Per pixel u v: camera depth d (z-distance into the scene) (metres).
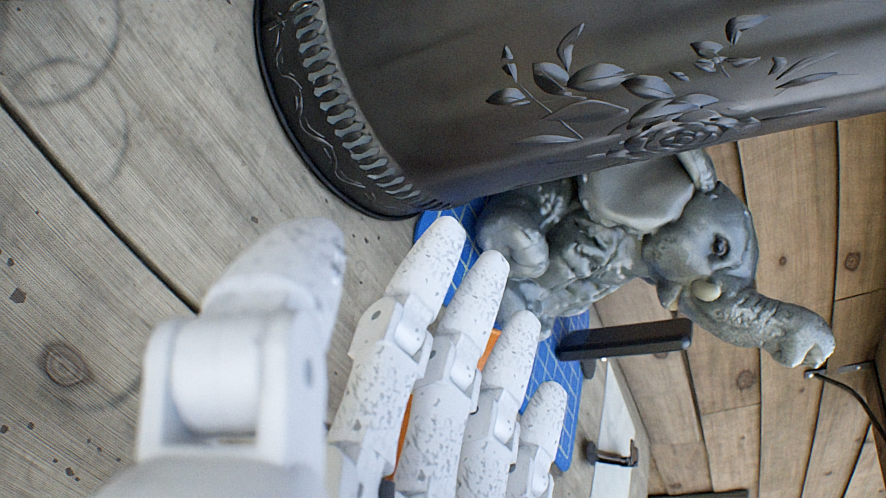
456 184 0.298
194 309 0.227
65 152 0.177
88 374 0.174
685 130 0.238
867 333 0.716
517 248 0.410
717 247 0.379
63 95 0.178
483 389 0.153
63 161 0.178
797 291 0.697
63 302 0.170
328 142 0.283
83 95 0.186
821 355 0.331
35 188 0.165
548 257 0.434
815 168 0.555
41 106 0.169
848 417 0.894
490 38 0.223
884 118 0.475
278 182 0.278
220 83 0.251
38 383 0.156
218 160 0.245
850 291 0.662
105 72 0.195
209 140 0.242
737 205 0.384
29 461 0.147
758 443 1.042
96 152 0.190
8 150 0.157
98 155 0.190
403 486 0.111
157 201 0.213
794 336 0.334
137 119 0.208
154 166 0.214
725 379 0.888
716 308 0.369
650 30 0.198
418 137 0.267
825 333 0.328
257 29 0.272
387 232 0.356
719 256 0.381
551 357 0.572
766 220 0.624
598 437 0.702
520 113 0.243
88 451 0.167
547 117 0.242
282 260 0.059
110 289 0.188
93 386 0.175
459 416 0.129
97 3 0.192
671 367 0.823
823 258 0.645
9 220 0.155
